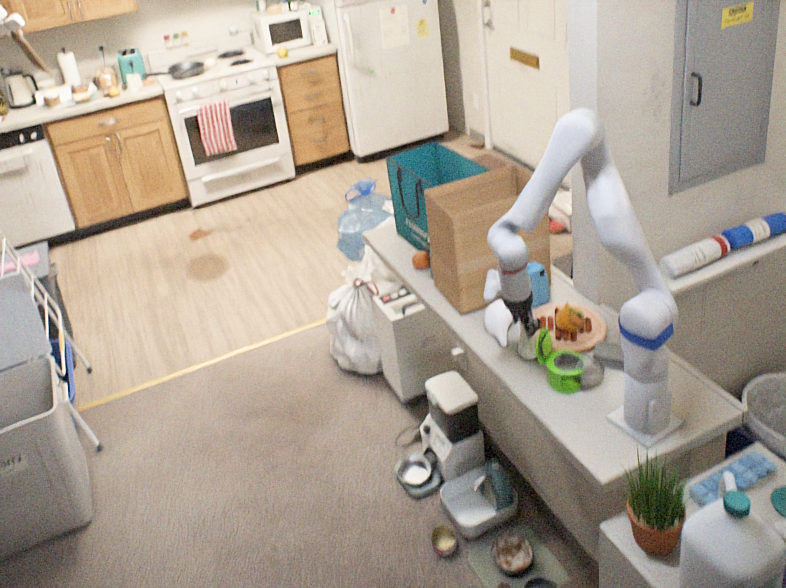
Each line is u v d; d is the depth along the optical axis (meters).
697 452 1.727
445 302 2.208
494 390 2.677
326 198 5.053
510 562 2.399
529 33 4.613
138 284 4.323
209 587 2.465
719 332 2.385
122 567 2.578
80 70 5.105
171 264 4.490
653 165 2.014
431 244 2.224
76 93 4.857
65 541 2.710
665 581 1.441
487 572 2.385
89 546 2.677
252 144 5.176
